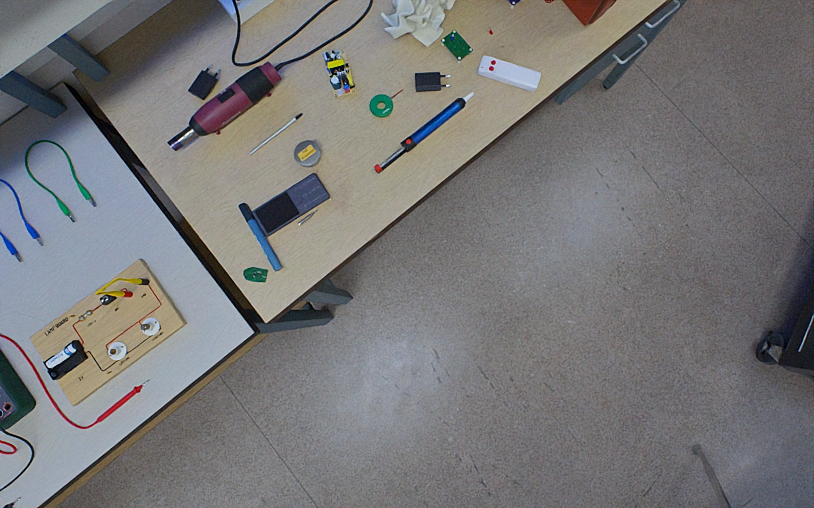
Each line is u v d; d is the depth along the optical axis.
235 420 1.610
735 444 1.602
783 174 1.741
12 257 0.786
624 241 1.703
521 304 1.669
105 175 0.806
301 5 0.853
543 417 1.614
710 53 1.810
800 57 1.809
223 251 0.788
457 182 1.734
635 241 1.703
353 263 1.689
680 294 1.676
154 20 0.849
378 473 1.586
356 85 0.831
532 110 0.834
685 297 1.674
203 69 0.835
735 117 1.773
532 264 1.690
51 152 0.812
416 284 1.679
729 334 1.656
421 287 1.677
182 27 0.847
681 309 1.668
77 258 0.785
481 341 1.650
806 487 1.582
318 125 0.820
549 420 1.612
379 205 0.800
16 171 0.807
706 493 1.579
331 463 1.590
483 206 1.721
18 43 0.491
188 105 0.825
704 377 1.634
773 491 1.580
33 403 0.745
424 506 1.571
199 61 0.837
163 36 0.844
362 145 0.815
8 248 0.779
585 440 1.603
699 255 1.696
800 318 1.507
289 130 0.819
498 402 1.621
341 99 0.827
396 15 0.821
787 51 1.812
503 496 1.576
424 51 0.841
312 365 1.637
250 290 0.778
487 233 1.706
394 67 0.836
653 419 1.613
